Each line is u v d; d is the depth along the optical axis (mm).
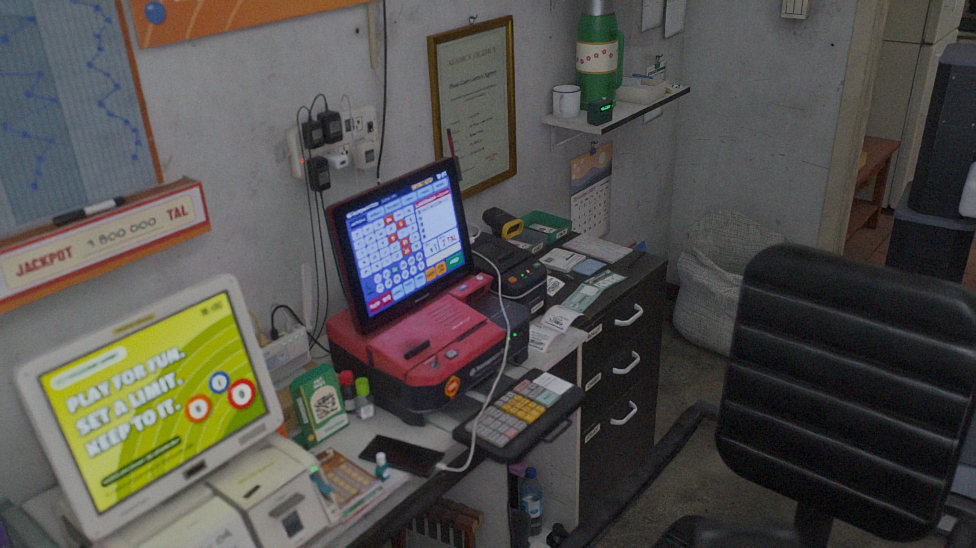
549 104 2529
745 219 3154
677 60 3115
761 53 2941
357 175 1977
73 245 1415
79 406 1194
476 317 1775
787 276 1608
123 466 1247
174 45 1524
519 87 2386
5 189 1353
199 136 1616
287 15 1679
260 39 1664
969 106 1945
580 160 2748
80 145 1430
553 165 2640
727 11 2962
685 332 3247
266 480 1353
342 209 1604
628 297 2188
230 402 1378
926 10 3862
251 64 1664
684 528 1764
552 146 2598
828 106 2862
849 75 2766
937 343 1466
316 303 1986
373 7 1861
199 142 1619
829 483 1666
